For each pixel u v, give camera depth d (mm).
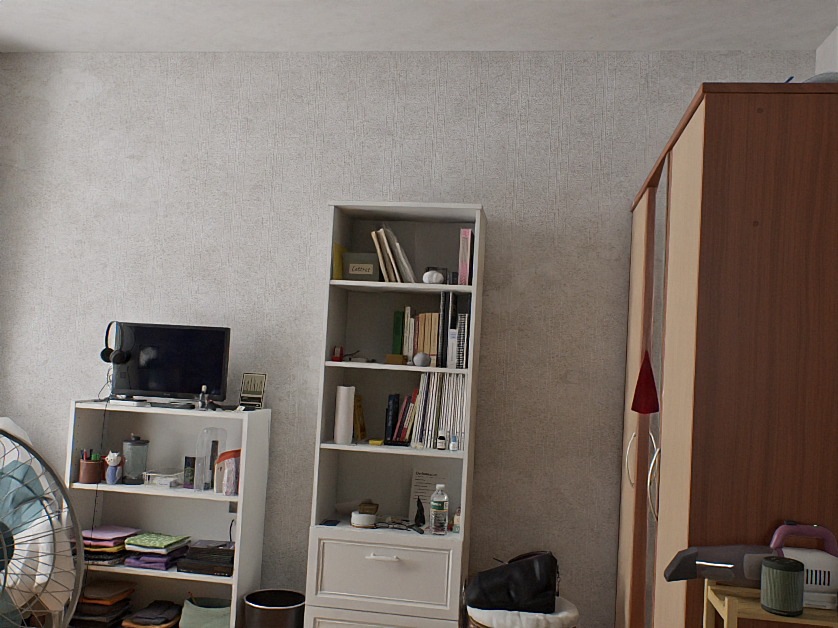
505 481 3366
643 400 2765
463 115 3479
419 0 3021
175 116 3677
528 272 3400
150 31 3468
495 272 3421
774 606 1550
